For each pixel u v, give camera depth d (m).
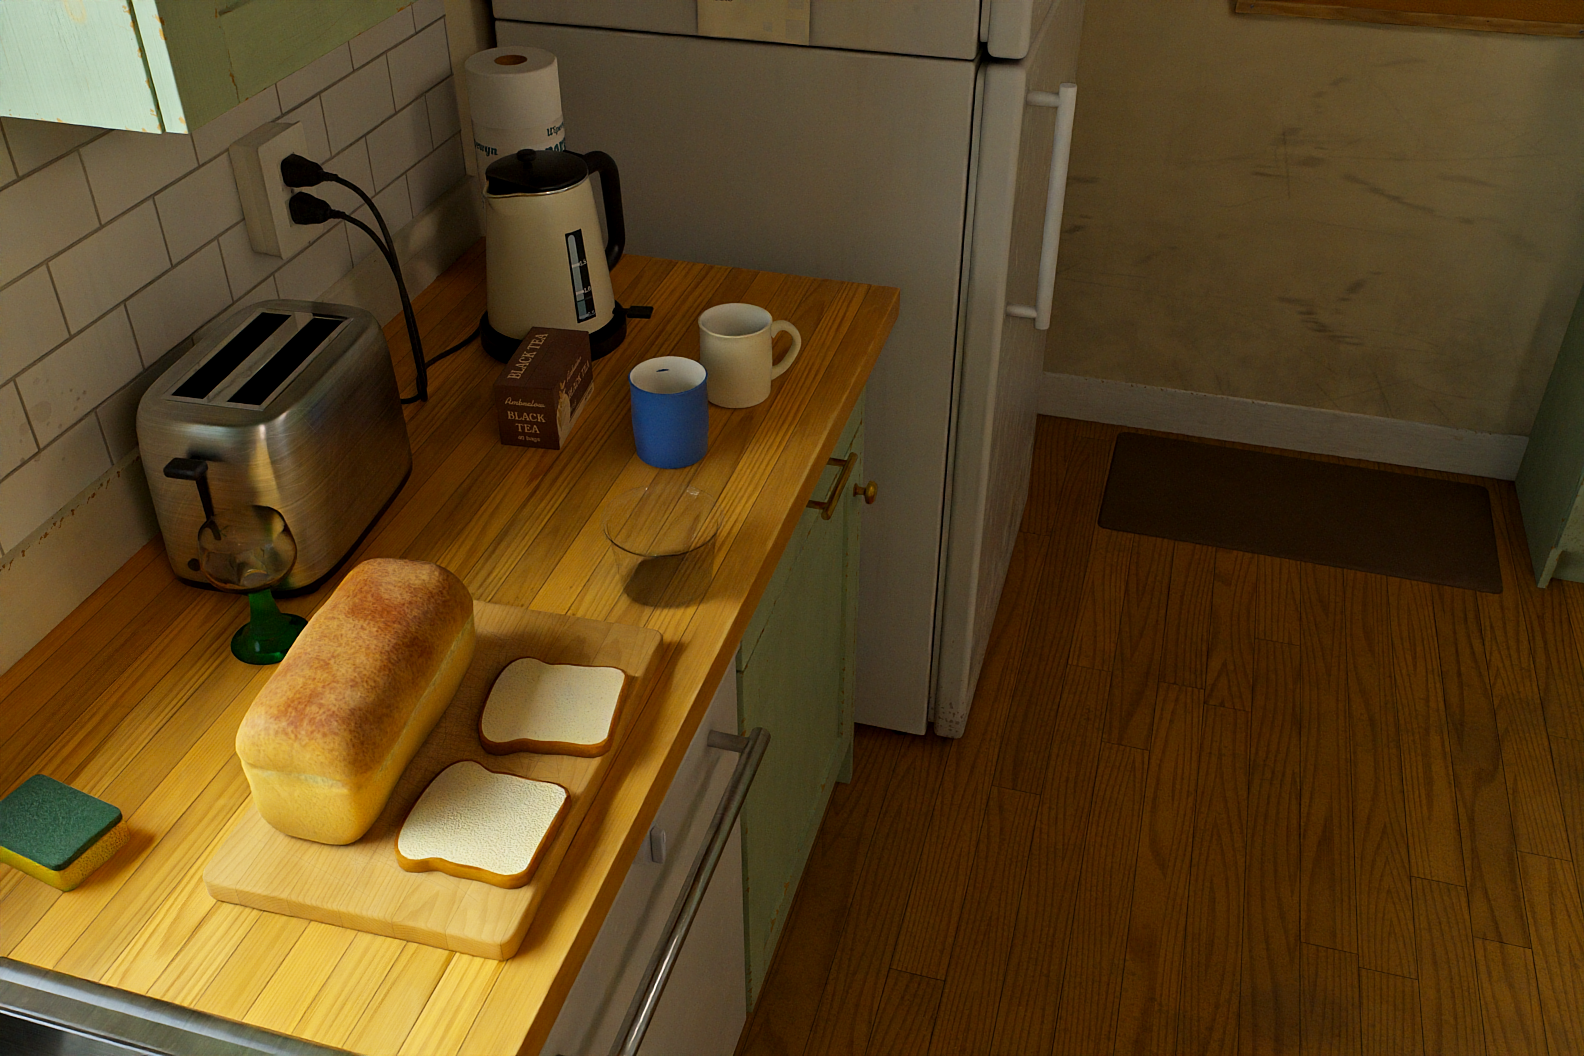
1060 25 2.102
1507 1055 2.005
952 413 2.103
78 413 1.343
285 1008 1.005
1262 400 3.232
